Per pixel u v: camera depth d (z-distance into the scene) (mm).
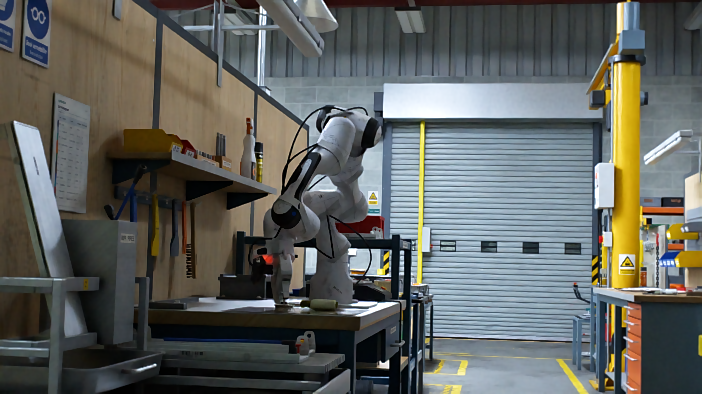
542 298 13625
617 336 7112
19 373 1885
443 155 13982
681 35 13784
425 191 13992
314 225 2865
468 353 11502
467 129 13957
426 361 10399
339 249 3209
